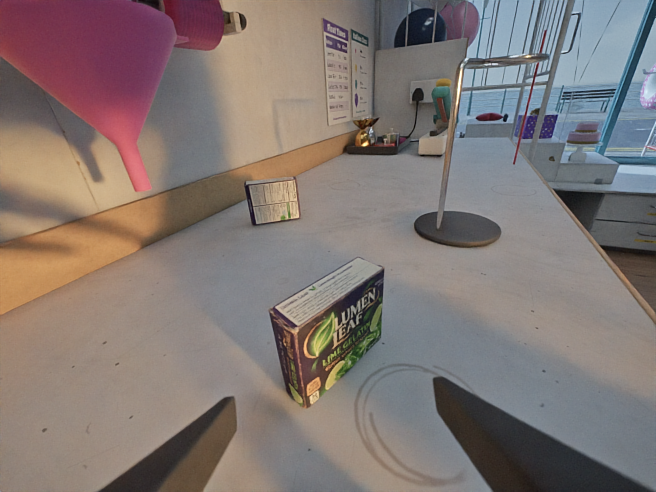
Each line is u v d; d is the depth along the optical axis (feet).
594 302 0.856
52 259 1.088
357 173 2.561
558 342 0.731
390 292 0.962
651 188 5.970
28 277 1.032
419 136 4.366
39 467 0.542
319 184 2.297
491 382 0.642
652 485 0.461
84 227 1.168
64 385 0.706
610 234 6.372
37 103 1.008
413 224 1.462
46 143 1.045
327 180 2.399
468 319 0.825
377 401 0.618
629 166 7.626
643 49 6.851
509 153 2.944
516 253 1.140
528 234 1.282
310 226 1.523
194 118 1.595
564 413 0.571
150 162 1.404
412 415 0.587
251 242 1.388
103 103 0.591
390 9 4.734
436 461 0.510
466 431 0.235
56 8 0.453
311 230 1.474
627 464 0.489
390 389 0.642
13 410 0.653
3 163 0.954
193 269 1.186
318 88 2.825
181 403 0.643
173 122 1.484
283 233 1.462
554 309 0.840
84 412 0.638
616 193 6.033
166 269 1.200
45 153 1.046
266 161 2.195
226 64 1.745
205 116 1.659
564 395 0.605
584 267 1.024
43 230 1.069
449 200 1.758
